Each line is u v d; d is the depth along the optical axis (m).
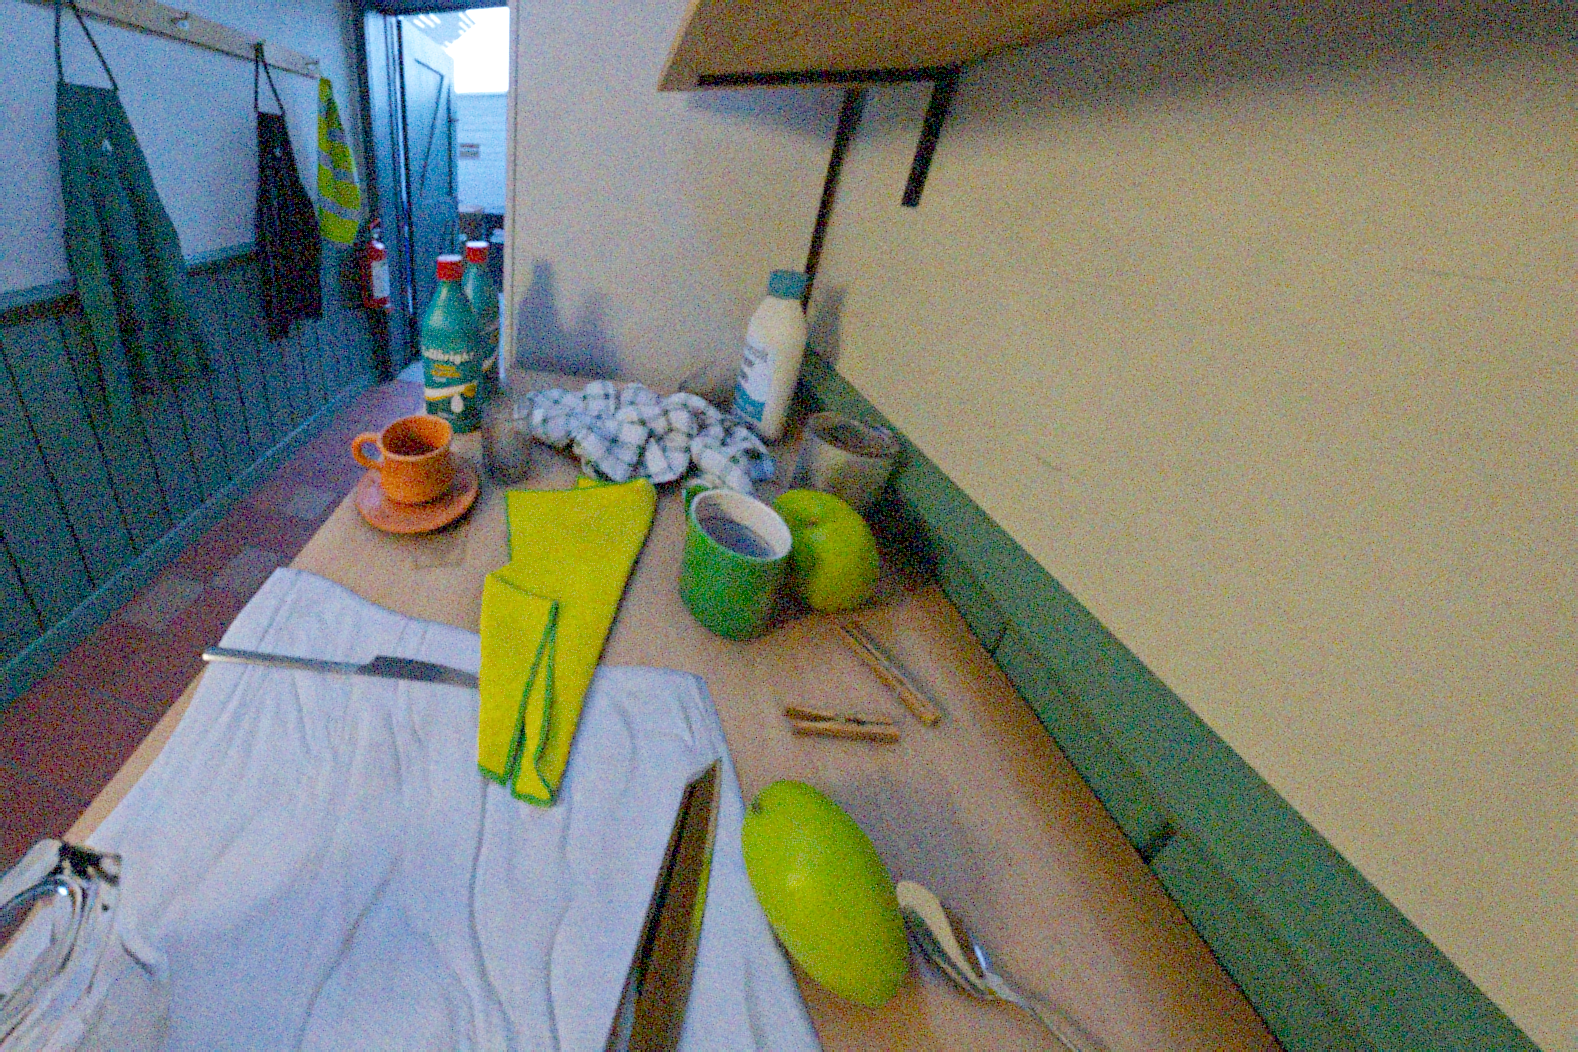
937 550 0.429
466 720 0.313
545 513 0.501
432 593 0.407
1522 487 0.156
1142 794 0.255
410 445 0.543
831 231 0.700
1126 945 0.221
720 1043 0.196
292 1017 0.201
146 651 1.176
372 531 0.475
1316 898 0.183
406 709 0.319
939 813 0.268
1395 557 0.181
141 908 0.230
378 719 0.313
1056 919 0.229
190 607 1.296
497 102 4.460
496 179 4.702
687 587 0.387
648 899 0.236
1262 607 0.217
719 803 0.272
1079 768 0.289
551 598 0.398
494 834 0.259
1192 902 0.230
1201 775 0.222
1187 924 0.227
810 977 0.213
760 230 0.715
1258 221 0.231
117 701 1.067
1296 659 0.204
